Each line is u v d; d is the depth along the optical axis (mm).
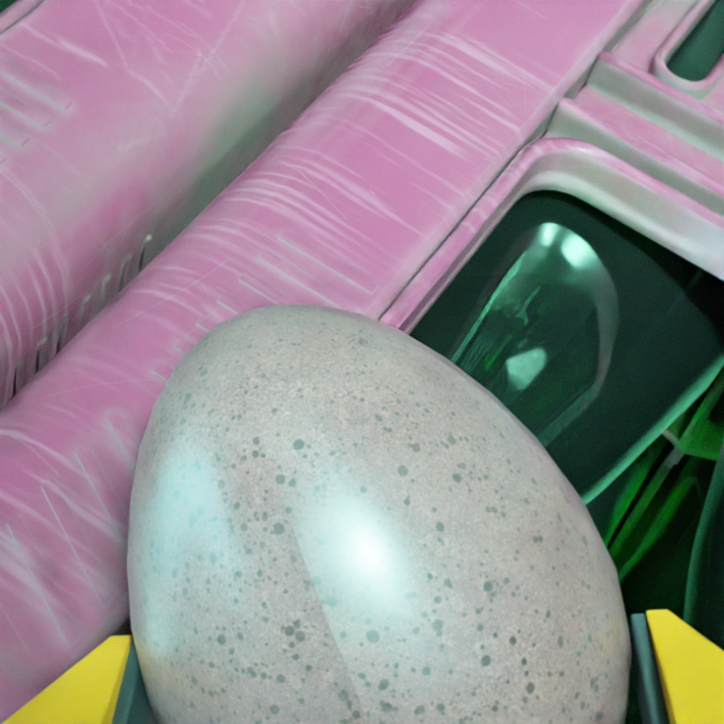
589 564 191
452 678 177
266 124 349
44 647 240
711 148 352
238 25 337
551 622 183
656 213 334
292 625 177
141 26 328
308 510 177
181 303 286
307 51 352
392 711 176
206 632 182
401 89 332
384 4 378
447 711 177
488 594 179
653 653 198
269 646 178
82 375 274
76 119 309
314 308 194
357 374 184
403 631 176
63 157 303
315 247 299
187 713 187
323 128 323
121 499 258
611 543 518
